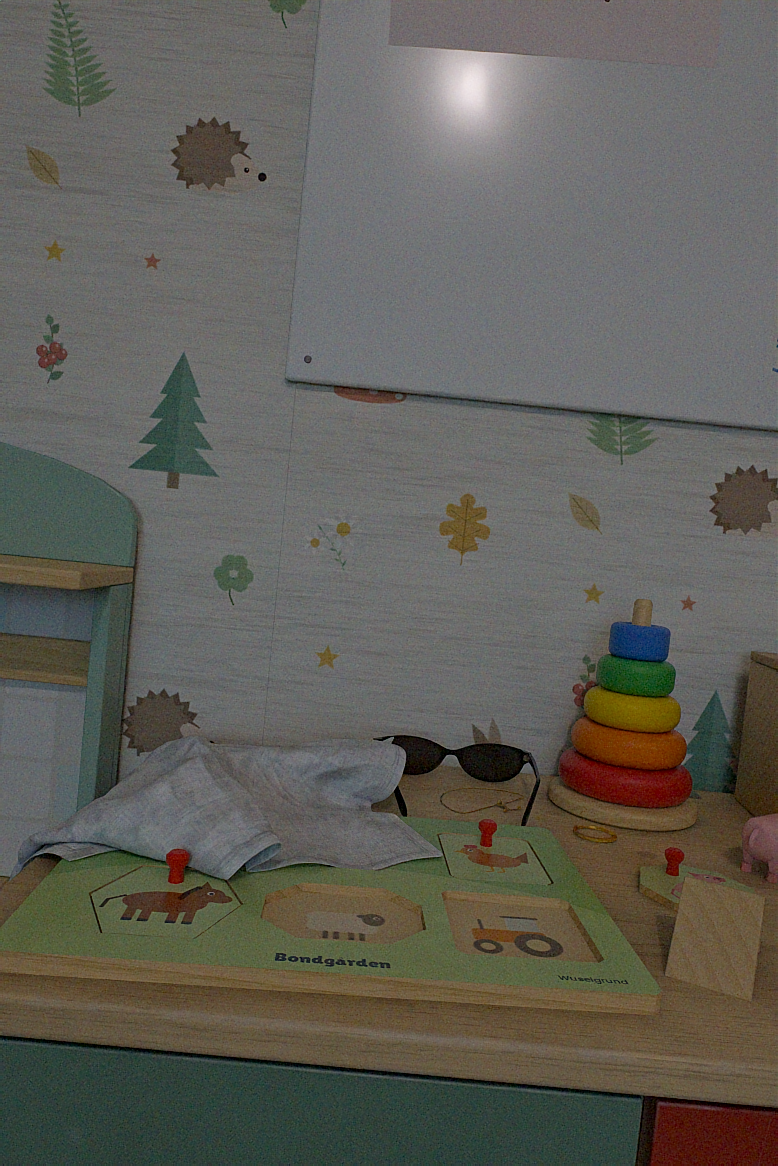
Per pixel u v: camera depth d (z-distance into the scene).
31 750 0.763
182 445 0.780
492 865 0.514
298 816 0.560
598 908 0.464
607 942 0.423
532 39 0.753
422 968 0.378
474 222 0.760
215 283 0.773
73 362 0.776
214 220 0.771
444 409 0.780
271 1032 0.342
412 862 0.504
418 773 0.732
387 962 0.380
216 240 0.771
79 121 0.766
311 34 0.763
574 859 0.564
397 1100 0.347
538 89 0.755
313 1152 0.348
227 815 0.467
